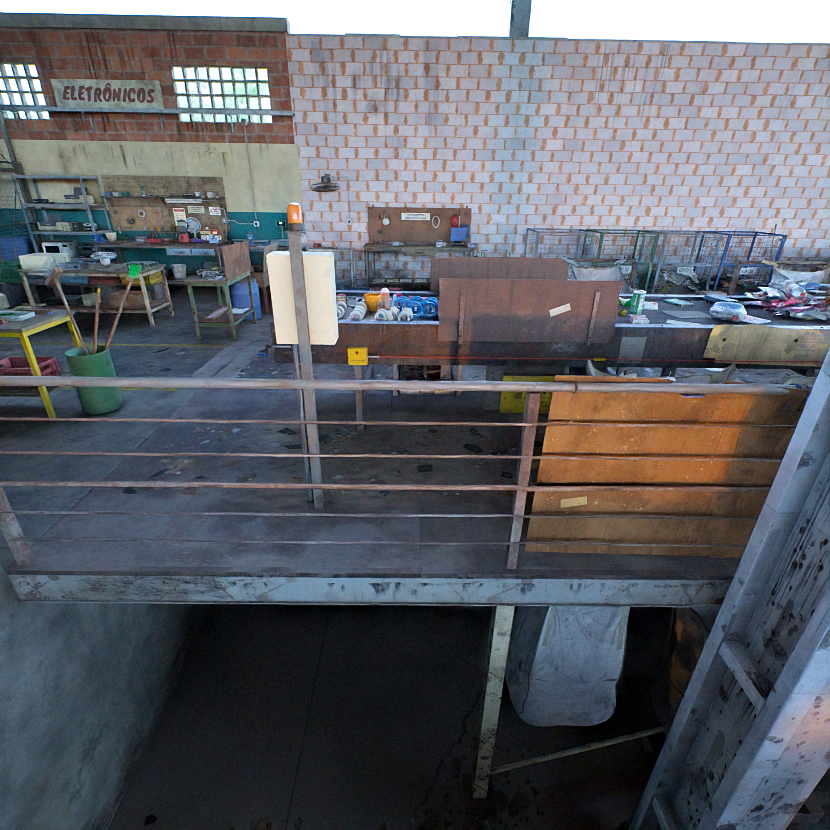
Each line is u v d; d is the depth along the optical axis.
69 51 7.541
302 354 2.369
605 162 8.245
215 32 7.441
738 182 8.391
